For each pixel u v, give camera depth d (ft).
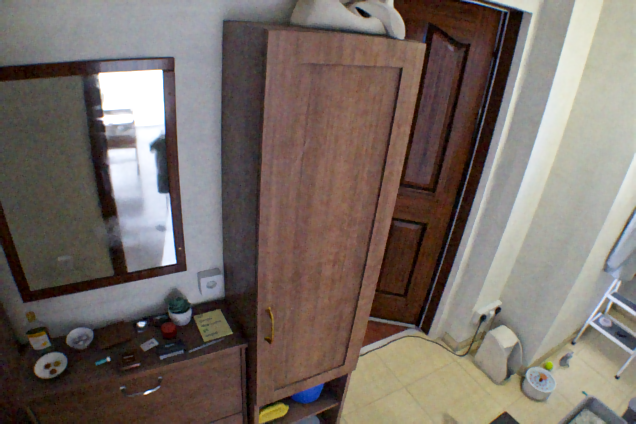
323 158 3.322
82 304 3.981
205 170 4.008
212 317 4.555
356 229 3.940
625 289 9.605
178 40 3.263
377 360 7.929
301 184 3.339
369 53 3.013
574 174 6.226
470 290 7.677
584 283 6.901
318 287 4.078
